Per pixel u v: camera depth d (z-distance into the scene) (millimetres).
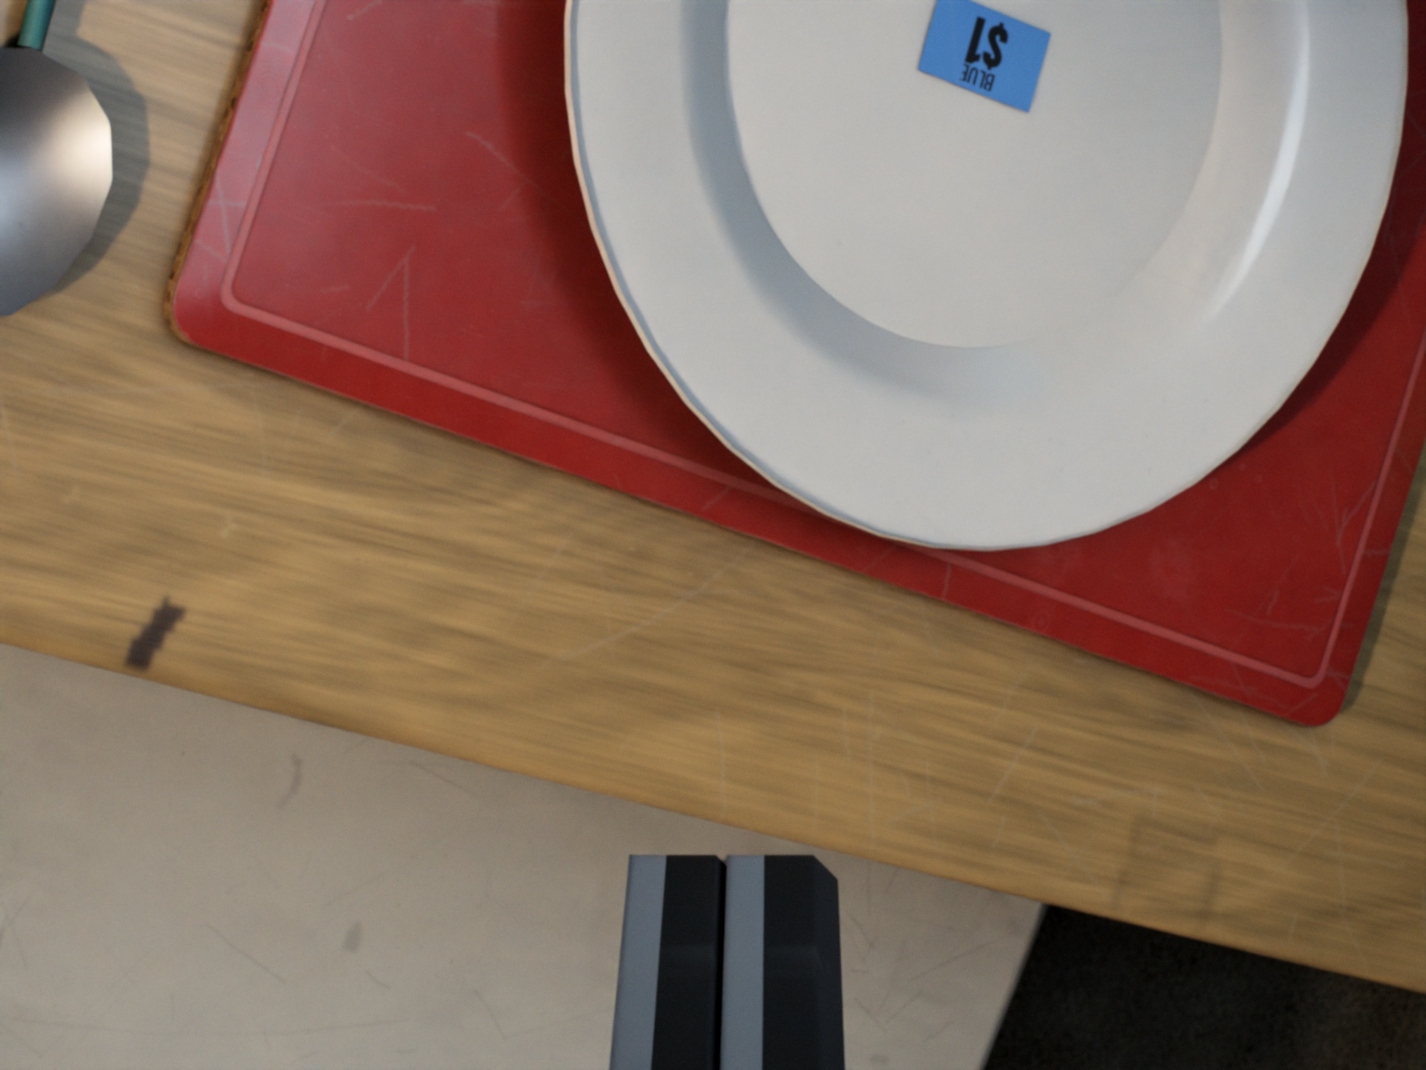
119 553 621
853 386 666
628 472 662
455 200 638
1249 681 741
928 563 698
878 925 1069
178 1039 962
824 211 670
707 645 683
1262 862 757
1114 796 735
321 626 642
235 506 631
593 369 656
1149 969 1687
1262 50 709
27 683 927
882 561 693
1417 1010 1776
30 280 601
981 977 1091
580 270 652
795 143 665
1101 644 721
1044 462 689
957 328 688
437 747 658
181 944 958
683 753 683
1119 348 700
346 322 630
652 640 677
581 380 655
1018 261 693
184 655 630
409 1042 997
